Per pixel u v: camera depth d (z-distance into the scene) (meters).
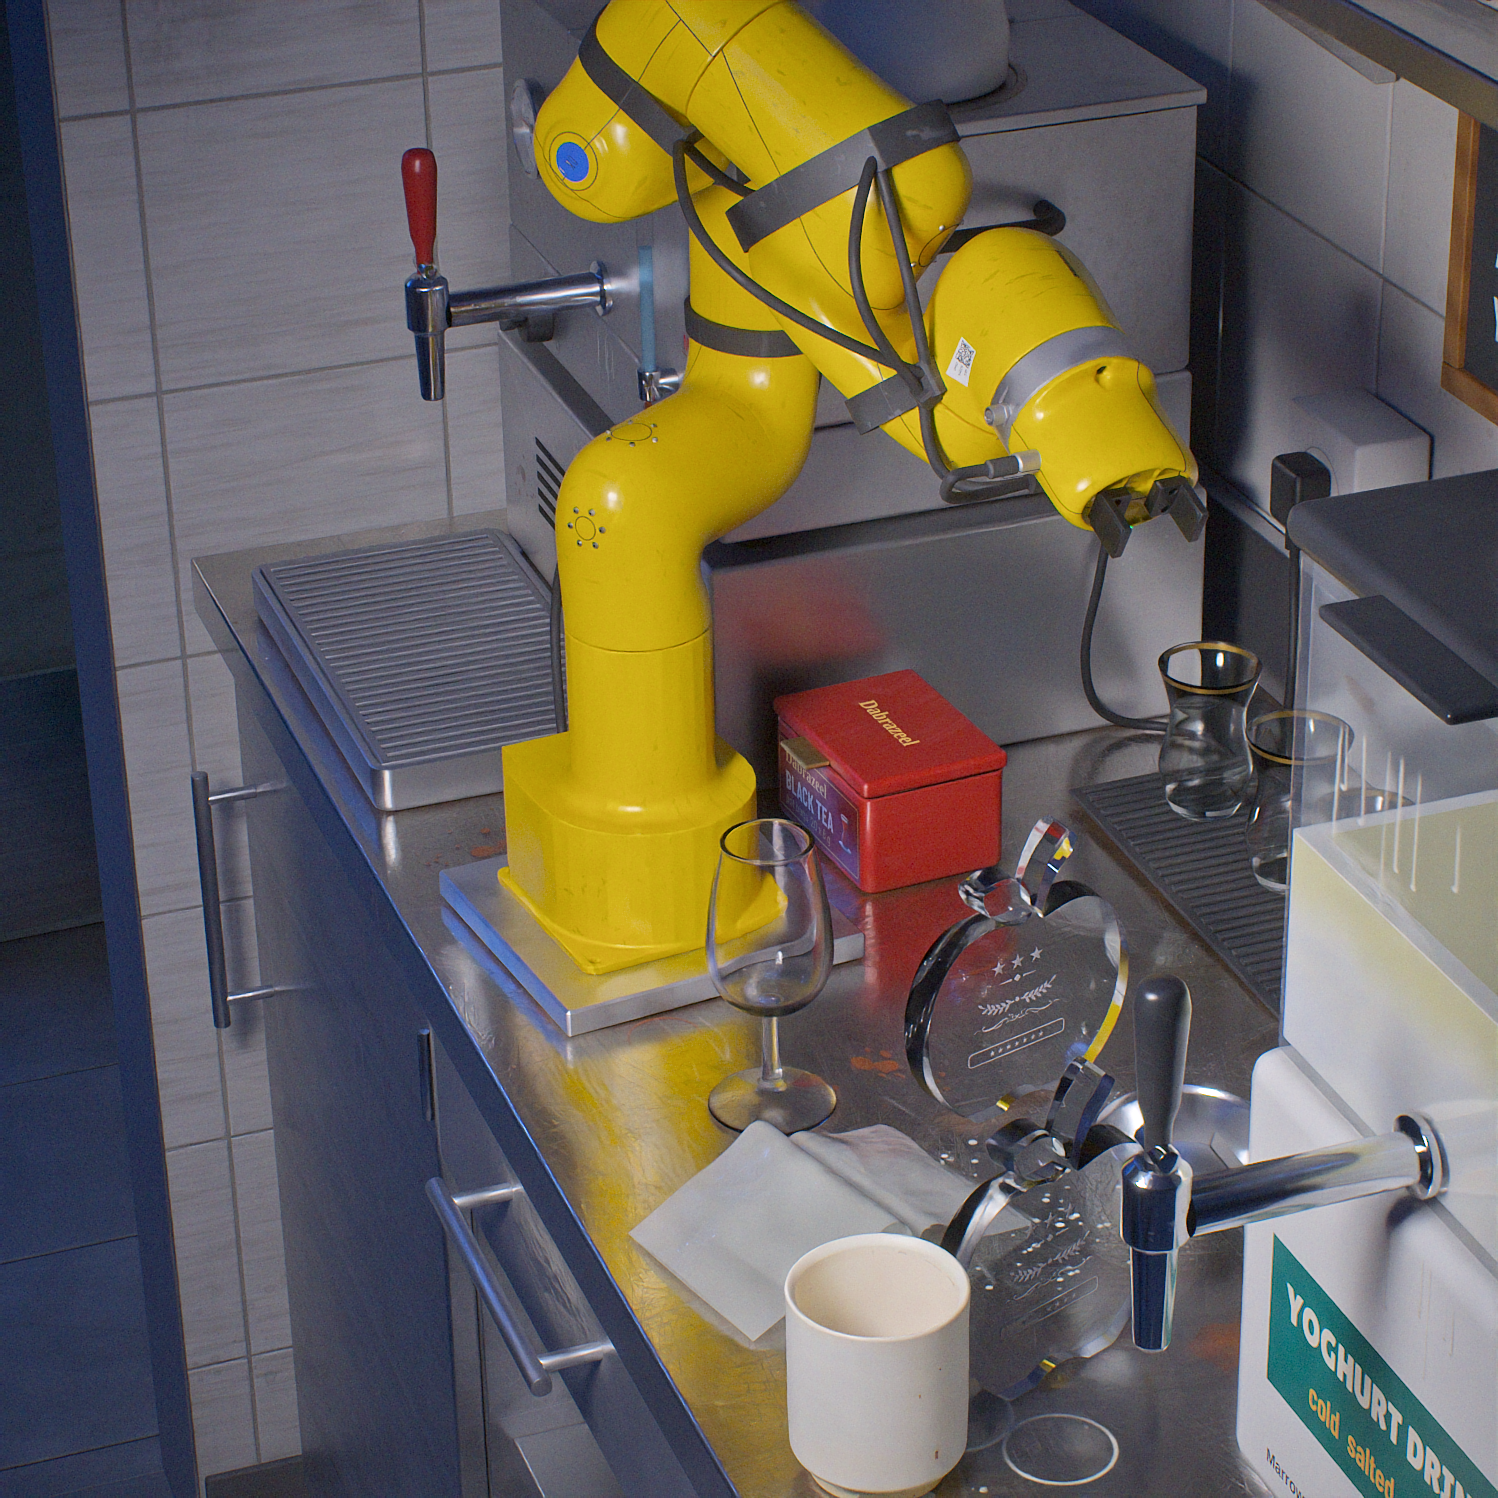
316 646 2.458
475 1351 2.398
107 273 2.616
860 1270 1.749
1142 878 2.232
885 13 2.200
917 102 2.216
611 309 2.393
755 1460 1.757
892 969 2.146
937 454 1.882
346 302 2.683
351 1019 2.512
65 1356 3.368
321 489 2.735
